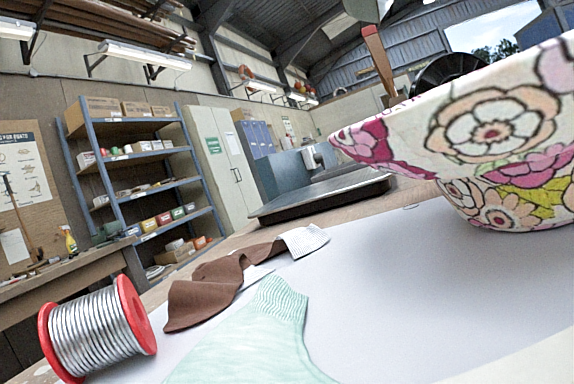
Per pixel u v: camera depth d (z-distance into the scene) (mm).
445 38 10312
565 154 119
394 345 119
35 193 1819
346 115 9587
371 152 158
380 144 146
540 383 67
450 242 196
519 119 94
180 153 3168
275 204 545
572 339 75
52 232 1859
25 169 1791
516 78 83
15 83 1852
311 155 966
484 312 113
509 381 74
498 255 151
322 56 12130
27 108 1915
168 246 2516
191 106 3068
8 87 1794
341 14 9099
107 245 1554
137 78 3482
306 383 112
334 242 299
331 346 136
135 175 2772
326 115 9820
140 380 151
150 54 2737
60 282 1256
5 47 1993
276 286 188
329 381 109
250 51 6978
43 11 1823
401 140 133
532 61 77
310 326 161
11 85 1819
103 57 2511
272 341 141
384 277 186
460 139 113
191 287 236
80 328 151
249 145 4173
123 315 159
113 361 161
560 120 90
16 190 1696
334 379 112
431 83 547
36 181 1848
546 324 88
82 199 2129
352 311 161
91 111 2049
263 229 517
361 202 449
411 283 165
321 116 9885
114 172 2553
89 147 2374
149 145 2587
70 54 2635
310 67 12695
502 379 76
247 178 3691
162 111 2820
